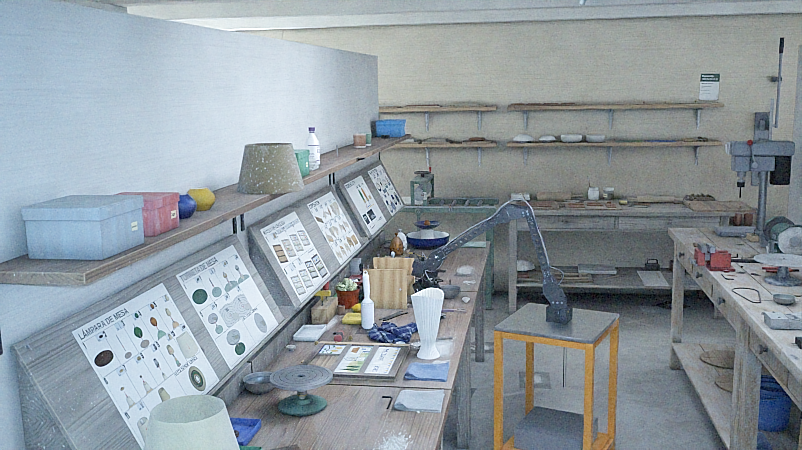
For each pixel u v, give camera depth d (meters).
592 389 3.354
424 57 6.744
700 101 6.460
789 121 6.382
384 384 2.724
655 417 4.322
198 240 2.369
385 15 6.584
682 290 4.931
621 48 6.482
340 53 4.091
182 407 1.649
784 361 2.668
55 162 1.654
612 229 6.071
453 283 4.083
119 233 1.546
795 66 6.301
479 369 5.098
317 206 3.514
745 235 4.627
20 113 1.540
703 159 6.538
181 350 2.003
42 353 1.560
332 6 5.547
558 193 6.615
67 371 1.599
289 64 3.237
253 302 2.496
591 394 3.351
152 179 2.078
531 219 3.526
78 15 1.733
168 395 1.865
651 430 4.162
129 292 1.921
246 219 2.766
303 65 3.434
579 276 6.323
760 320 3.029
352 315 3.521
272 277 2.791
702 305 6.442
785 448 3.541
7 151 1.503
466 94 6.745
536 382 4.858
